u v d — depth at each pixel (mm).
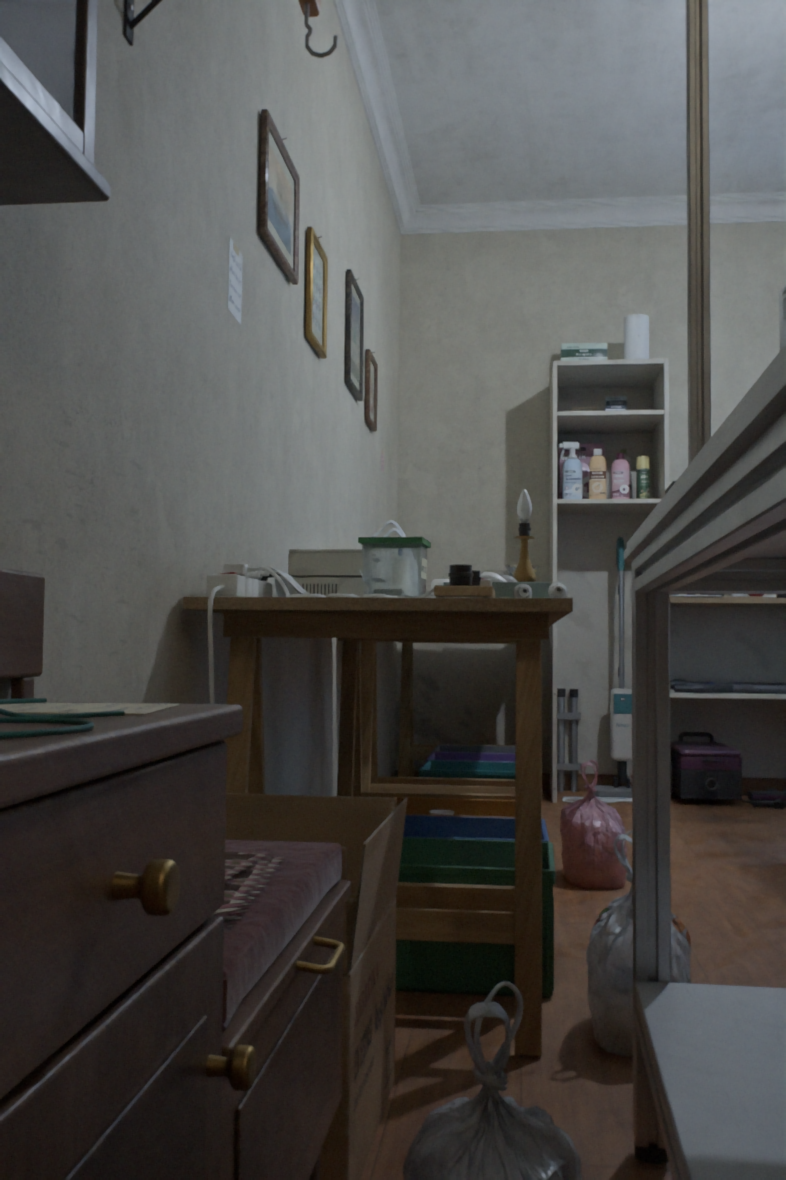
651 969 1480
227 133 2260
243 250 2393
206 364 2113
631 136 4652
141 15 1677
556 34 3883
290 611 1986
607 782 5240
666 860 1474
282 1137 925
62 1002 475
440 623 1998
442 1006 2085
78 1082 493
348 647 3334
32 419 1360
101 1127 520
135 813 565
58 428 1437
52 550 1419
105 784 525
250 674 2023
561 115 4474
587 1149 1496
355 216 4013
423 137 4678
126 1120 545
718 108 4404
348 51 3815
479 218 5431
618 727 5045
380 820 1750
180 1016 641
